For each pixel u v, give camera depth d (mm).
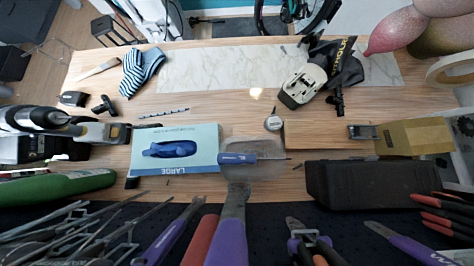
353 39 291
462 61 275
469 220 124
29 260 98
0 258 94
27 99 1507
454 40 281
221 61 387
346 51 297
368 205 212
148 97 371
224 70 380
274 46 393
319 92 357
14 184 181
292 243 135
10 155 220
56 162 338
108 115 363
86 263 92
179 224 165
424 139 245
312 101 352
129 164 331
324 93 356
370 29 662
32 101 1498
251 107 353
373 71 366
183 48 404
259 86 365
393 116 336
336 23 904
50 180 209
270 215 238
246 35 1579
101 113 346
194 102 362
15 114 152
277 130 316
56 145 275
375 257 131
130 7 940
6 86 1496
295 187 307
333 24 935
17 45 1684
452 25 272
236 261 63
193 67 386
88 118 329
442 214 141
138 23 1049
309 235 150
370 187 218
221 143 310
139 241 168
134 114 361
